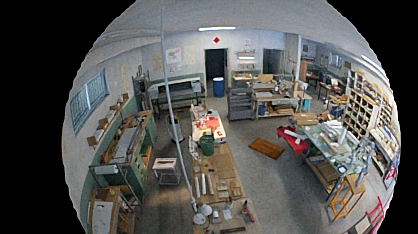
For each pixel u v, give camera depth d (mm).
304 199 2961
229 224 1816
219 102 6558
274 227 2546
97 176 2231
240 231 1739
